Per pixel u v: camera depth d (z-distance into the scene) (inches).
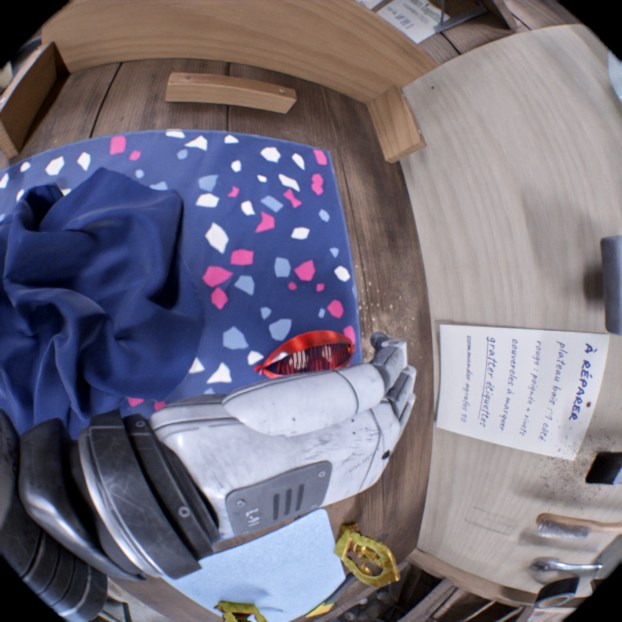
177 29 3.73
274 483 2.49
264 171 8.61
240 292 8.10
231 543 7.04
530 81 4.44
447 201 12.17
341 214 10.70
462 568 11.23
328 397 3.16
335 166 10.71
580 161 4.53
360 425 3.33
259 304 8.48
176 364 6.69
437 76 9.03
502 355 10.82
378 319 11.91
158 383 6.13
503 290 10.46
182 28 3.79
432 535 15.35
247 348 8.19
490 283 11.07
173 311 6.45
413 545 16.44
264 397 2.95
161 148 6.22
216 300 7.62
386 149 12.61
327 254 10.18
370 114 12.61
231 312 7.91
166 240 5.93
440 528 14.60
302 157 9.61
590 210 5.05
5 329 2.82
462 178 10.88
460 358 13.22
